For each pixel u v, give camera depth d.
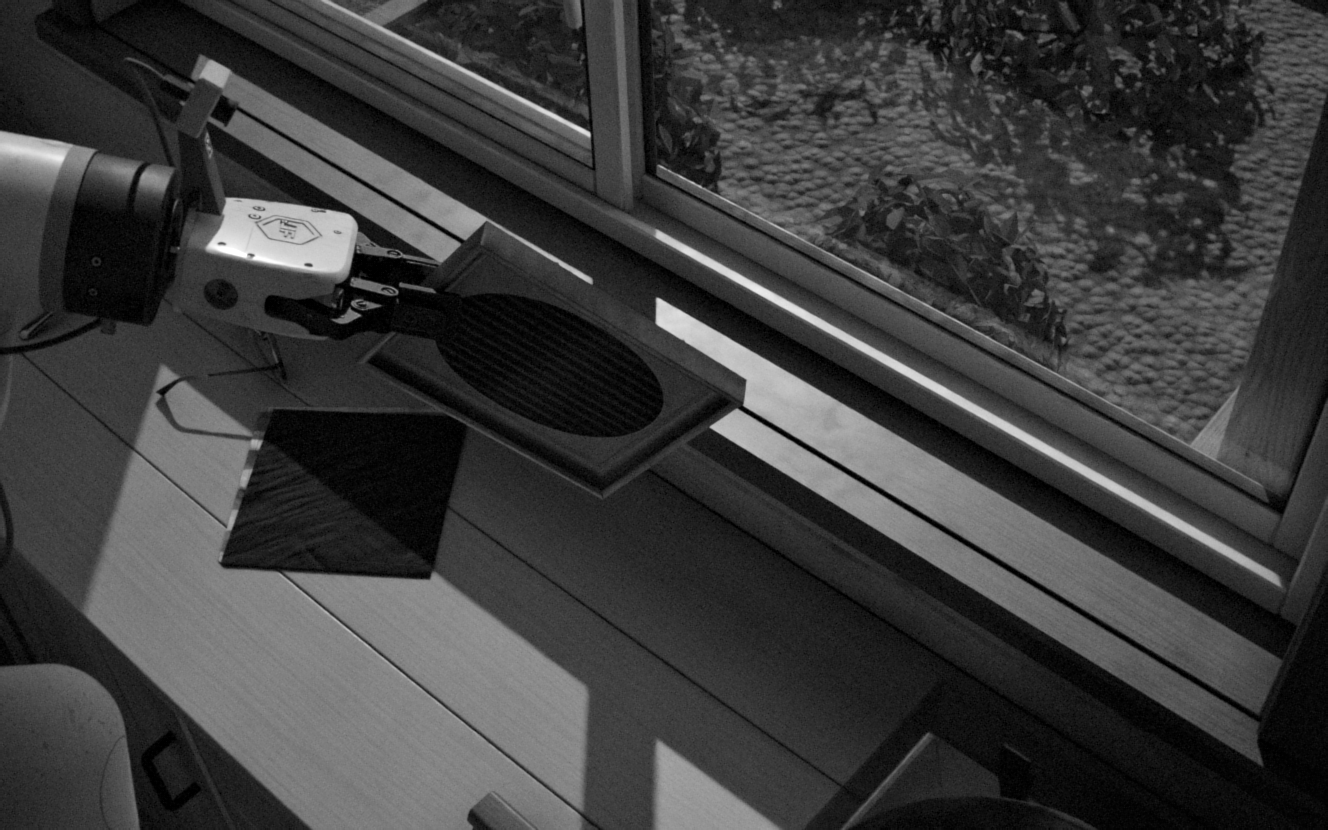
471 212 1.451
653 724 1.241
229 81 1.615
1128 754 1.184
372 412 1.484
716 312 1.349
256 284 0.928
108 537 1.384
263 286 0.929
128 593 1.340
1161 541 1.153
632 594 1.331
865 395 1.277
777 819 1.180
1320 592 0.930
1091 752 1.216
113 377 1.527
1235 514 1.142
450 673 1.278
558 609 1.322
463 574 1.349
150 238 0.913
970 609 1.147
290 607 1.327
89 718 0.590
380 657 1.290
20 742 0.568
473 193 1.471
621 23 1.274
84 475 1.437
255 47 1.659
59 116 1.949
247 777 1.228
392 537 1.376
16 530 1.391
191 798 1.596
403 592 1.337
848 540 1.205
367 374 1.522
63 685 0.592
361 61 1.563
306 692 1.267
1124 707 1.087
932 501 1.198
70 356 1.549
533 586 1.339
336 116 1.564
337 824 1.182
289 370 1.528
